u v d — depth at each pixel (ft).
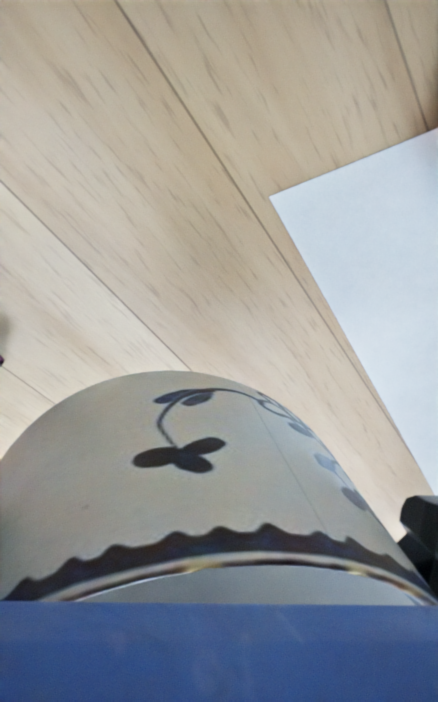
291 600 0.346
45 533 0.202
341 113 0.394
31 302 0.481
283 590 0.356
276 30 0.352
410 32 0.361
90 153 0.394
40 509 0.218
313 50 0.362
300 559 0.179
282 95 0.381
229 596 0.373
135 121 0.382
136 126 0.384
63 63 0.351
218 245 0.461
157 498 0.204
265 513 0.199
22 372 0.539
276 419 0.290
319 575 0.340
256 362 0.566
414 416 0.662
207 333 0.530
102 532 0.191
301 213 0.447
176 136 0.392
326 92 0.382
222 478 0.217
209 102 0.378
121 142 0.391
